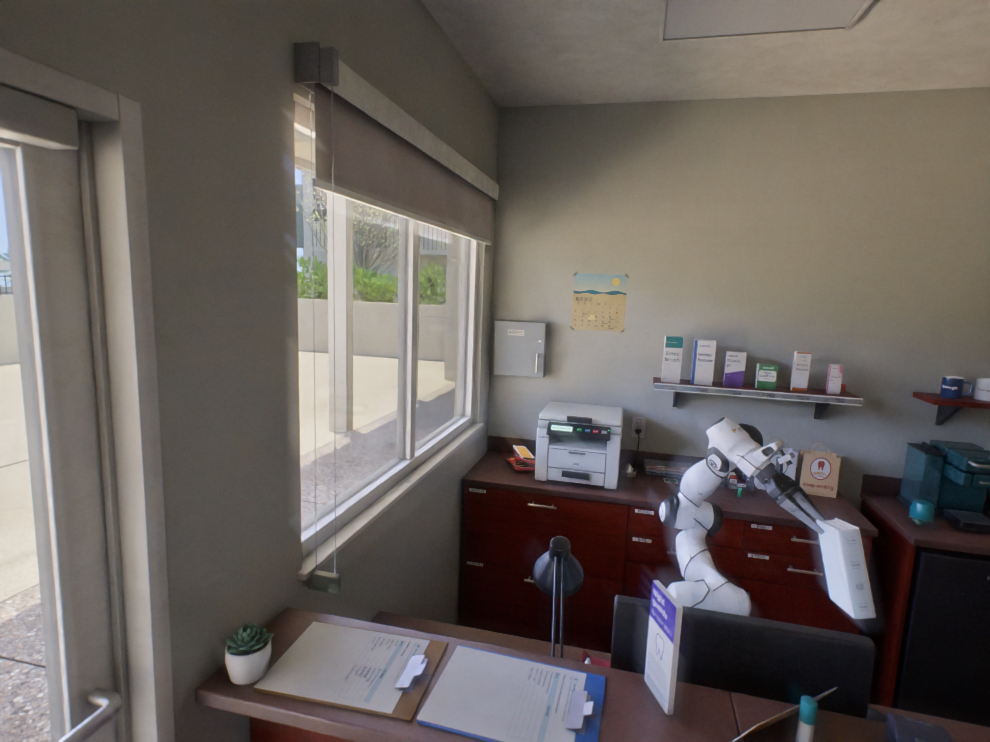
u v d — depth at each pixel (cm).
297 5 124.5
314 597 149.8
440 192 209.4
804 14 185.0
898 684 240.8
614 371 300.2
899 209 259.4
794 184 267.9
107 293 89.6
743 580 250.3
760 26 194.0
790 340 277.8
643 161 282.2
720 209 276.9
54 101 76.1
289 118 124.4
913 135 254.3
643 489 268.9
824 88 252.8
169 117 93.6
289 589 138.0
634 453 301.9
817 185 265.7
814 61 224.7
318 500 469.5
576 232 294.7
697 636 118.9
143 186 89.1
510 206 300.9
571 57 228.8
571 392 307.3
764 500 261.2
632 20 196.2
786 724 103.5
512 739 96.8
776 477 154.5
